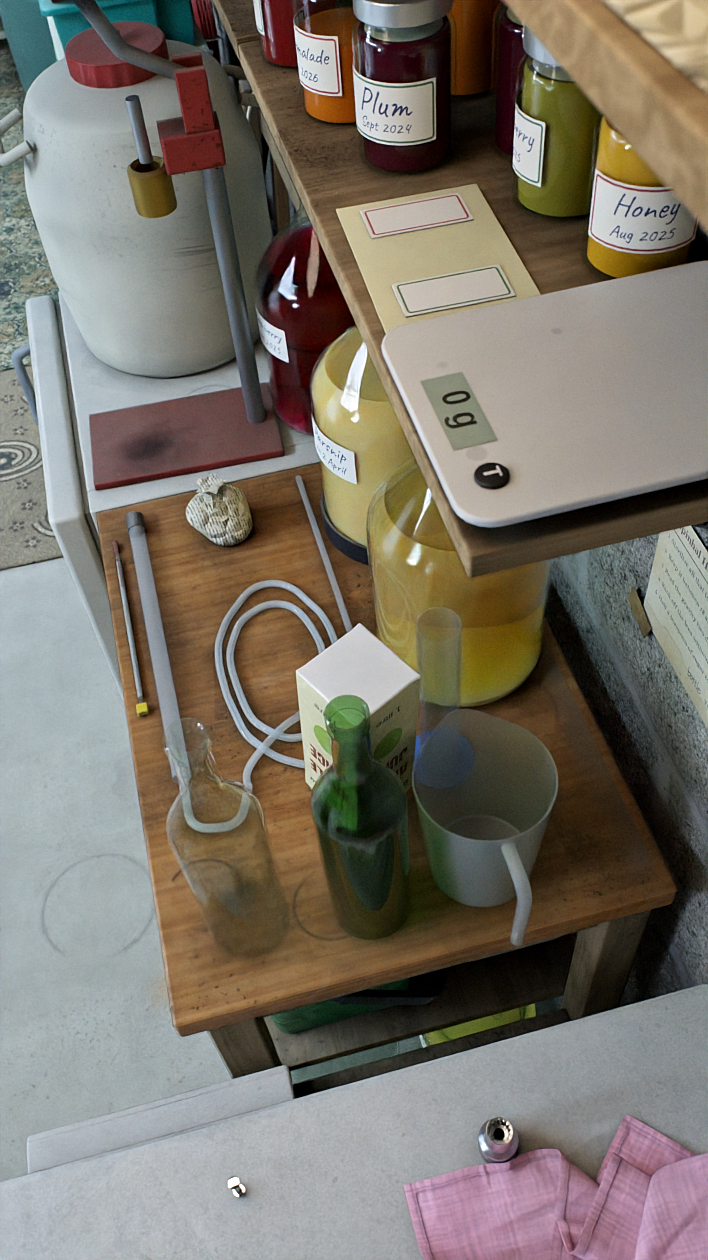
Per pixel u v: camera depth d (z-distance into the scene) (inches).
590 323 24.23
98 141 48.22
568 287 26.33
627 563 38.10
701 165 9.12
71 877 76.71
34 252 128.31
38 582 94.96
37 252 128.26
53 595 93.85
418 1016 49.19
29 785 81.81
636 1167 31.77
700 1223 29.99
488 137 31.18
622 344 23.67
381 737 33.27
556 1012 49.54
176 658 45.16
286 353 50.37
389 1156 32.91
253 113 87.39
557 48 11.38
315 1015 47.49
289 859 38.97
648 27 10.22
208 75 50.15
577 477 21.19
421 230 28.31
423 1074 34.35
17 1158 65.21
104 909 74.98
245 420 54.91
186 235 51.26
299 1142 33.35
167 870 39.06
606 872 37.75
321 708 32.66
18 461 104.89
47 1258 31.87
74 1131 34.73
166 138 42.55
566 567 44.76
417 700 33.41
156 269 52.10
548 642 44.24
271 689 43.79
